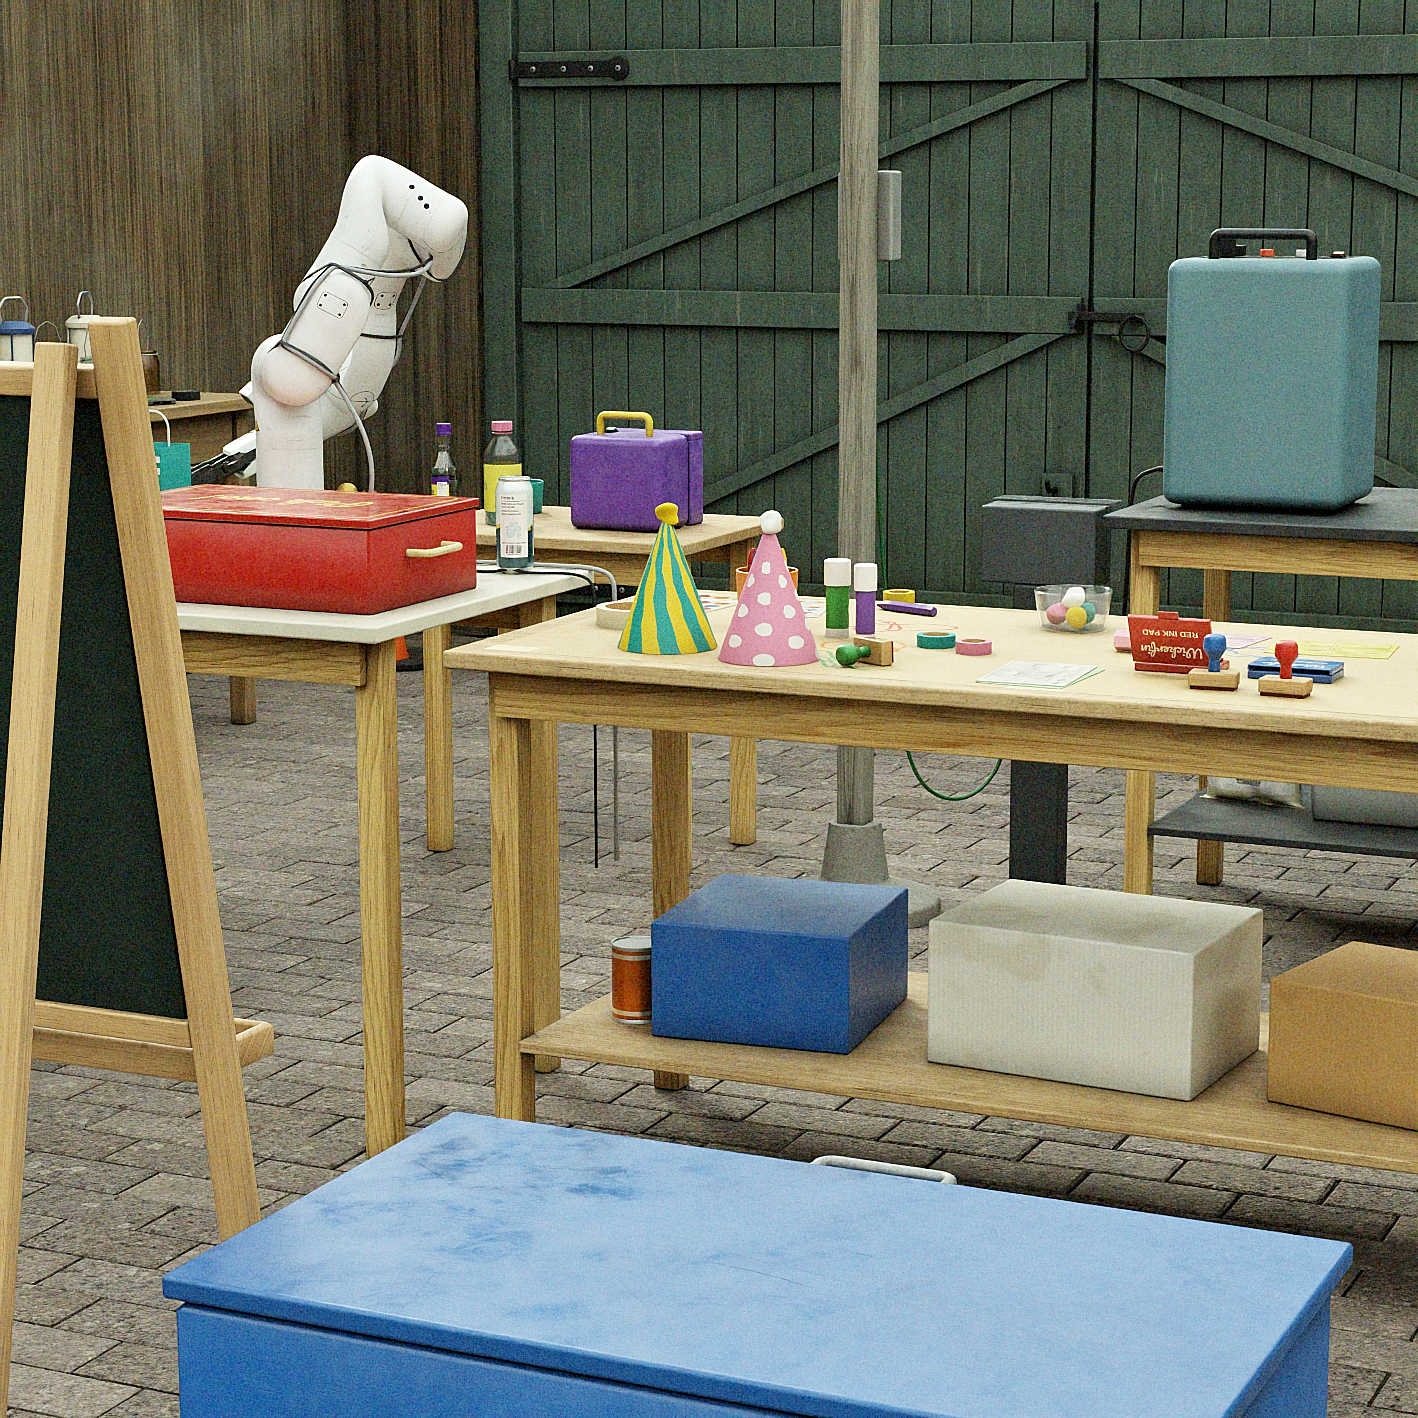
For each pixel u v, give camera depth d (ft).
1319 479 16.182
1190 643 11.618
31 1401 10.668
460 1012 15.488
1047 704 11.254
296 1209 8.292
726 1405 7.174
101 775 8.783
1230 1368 7.189
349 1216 8.235
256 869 18.641
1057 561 17.393
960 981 12.208
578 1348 7.322
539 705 12.321
